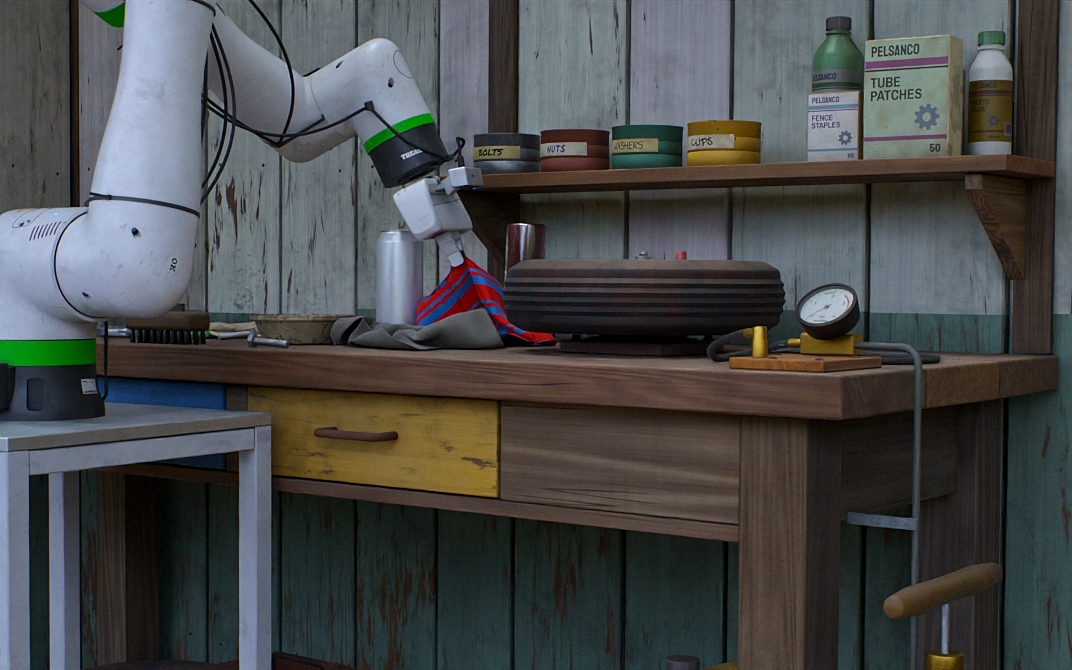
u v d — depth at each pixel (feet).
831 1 7.652
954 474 6.883
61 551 7.608
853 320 5.854
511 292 6.790
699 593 8.171
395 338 7.106
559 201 8.592
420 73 9.114
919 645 7.038
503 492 6.471
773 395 5.594
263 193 9.856
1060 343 7.077
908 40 6.890
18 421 6.522
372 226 9.356
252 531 6.984
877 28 7.523
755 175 7.261
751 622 5.822
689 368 5.799
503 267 8.684
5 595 5.913
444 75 9.016
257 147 9.874
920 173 6.817
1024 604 7.206
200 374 7.247
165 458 6.532
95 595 10.885
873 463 6.273
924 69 6.856
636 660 8.402
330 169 9.532
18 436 5.927
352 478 6.925
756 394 5.632
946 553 6.954
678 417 5.991
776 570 5.757
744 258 7.963
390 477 6.800
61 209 6.561
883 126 6.960
